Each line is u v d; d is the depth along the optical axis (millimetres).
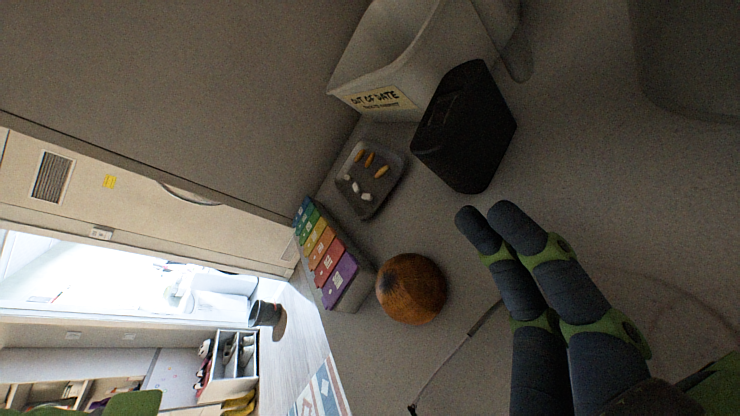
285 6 288
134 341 2094
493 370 118
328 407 1351
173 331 2220
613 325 68
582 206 115
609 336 67
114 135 273
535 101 155
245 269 2243
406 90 188
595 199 112
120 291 2715
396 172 247
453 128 122
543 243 85
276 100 329
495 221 92
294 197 409
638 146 107
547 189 130
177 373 2119
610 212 106
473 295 139
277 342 2185
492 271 106
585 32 146
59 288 2396
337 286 203
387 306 154
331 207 346
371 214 241
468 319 137
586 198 115
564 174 126
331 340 229
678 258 87
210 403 2062
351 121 391
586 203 114
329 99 360
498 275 103
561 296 80
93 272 2738
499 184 153
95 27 232
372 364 179
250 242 2151
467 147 133
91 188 1496
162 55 261
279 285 2686
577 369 66
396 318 154
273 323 2307
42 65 229
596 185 113
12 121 238
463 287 146
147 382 1945
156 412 396
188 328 2260
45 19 218
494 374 117
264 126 338
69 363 1789
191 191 337
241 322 2589
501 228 91
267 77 313
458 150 129
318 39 318
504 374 114
